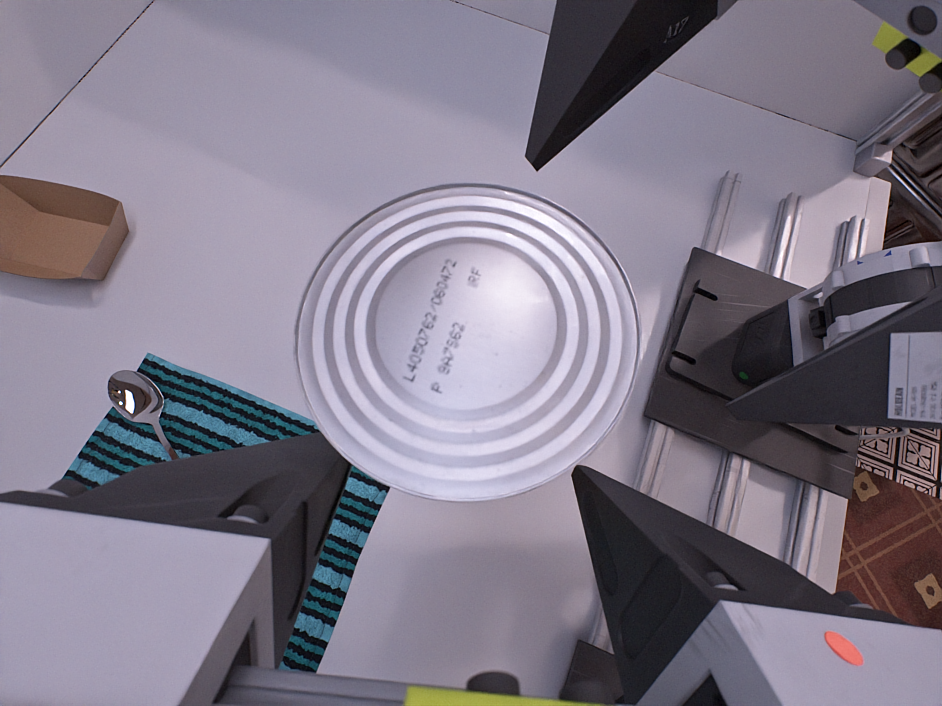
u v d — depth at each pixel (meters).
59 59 0.498
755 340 0.397
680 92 0.564
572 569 0.391
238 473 0.074
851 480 0.400
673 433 0.411
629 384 0.078
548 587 0.386
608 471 0.418
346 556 0.382
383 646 0.367
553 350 0.080
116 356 0.429
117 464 0.396
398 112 0.533
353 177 0.502
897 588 1.226
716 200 0.507
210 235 0.472
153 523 0.052
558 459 0.073
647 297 0.475
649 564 0.080
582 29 0.100
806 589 0.073
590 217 0.501
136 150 0.500
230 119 0.518
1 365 0.421
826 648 0.057
